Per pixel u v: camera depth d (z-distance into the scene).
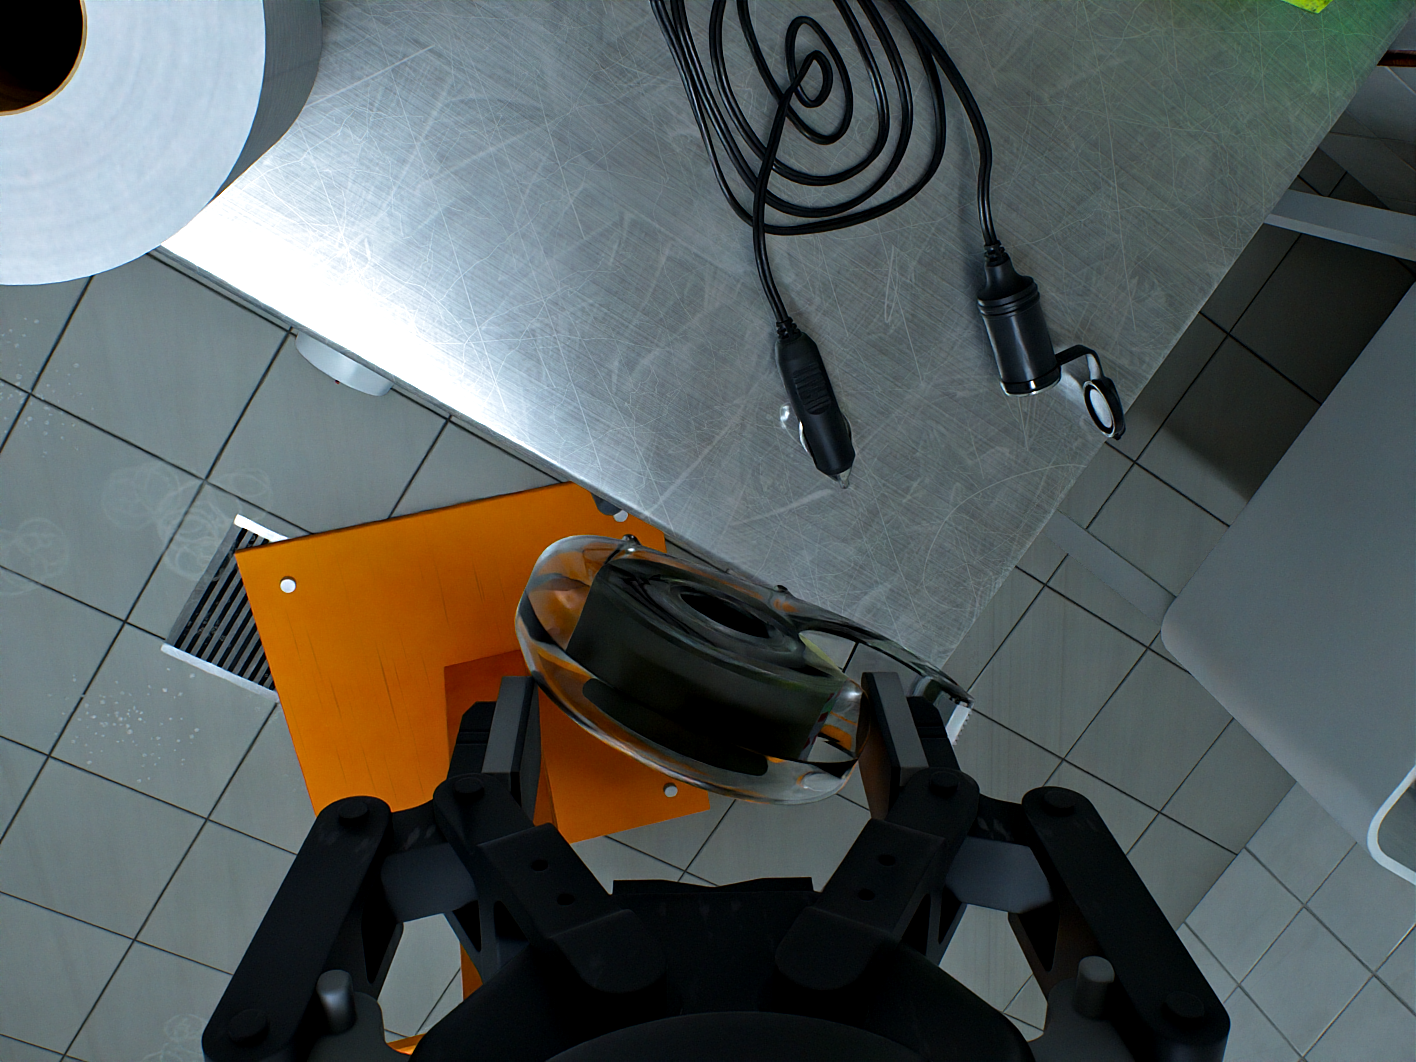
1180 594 1.241
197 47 0.312
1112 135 0.606
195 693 1.632
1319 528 1.126
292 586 1.584
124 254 0.324
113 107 0.312
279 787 1.700
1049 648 1.866
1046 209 0.612
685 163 0.571
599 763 1.767
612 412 0.604
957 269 0.613
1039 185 0.607
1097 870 0.207
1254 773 2.024
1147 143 0.611
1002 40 0.580
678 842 1.854
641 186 0.571
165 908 1.727
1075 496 1.787
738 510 0.634
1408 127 1.440
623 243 0.578
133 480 1.525
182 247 0.542
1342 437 1.157
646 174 0.569
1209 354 1.752
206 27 0.310
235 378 1.508
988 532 0.666
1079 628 1.864
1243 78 0.609
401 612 1.634
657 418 0.609
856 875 0.198
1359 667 1.015
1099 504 1.800
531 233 0.568
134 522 1.542
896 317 0.616
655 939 0.181
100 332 1.461
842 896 0.193
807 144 0.579
